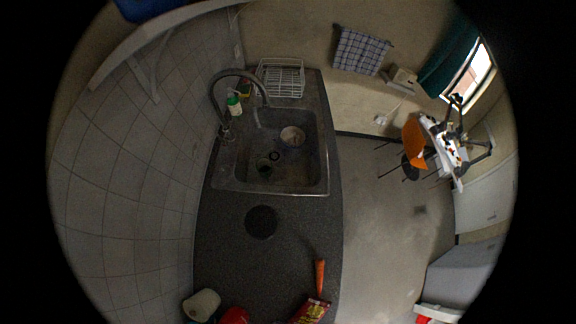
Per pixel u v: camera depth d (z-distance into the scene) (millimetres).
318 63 907
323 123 688
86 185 72
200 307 233
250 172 756
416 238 1130
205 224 478
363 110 1299
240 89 756
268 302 354
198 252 426
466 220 802
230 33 561
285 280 398
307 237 470
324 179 564
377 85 977
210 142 606
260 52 848
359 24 542
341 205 520
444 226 1111
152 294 153
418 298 669
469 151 932
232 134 606
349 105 1271
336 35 666
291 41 758
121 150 169
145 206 239
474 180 779
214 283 375
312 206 520
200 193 528
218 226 479
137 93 185
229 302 342
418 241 1106
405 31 435
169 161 344
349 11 474
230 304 338
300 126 856
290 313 330
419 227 1189
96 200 94
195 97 437
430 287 609
